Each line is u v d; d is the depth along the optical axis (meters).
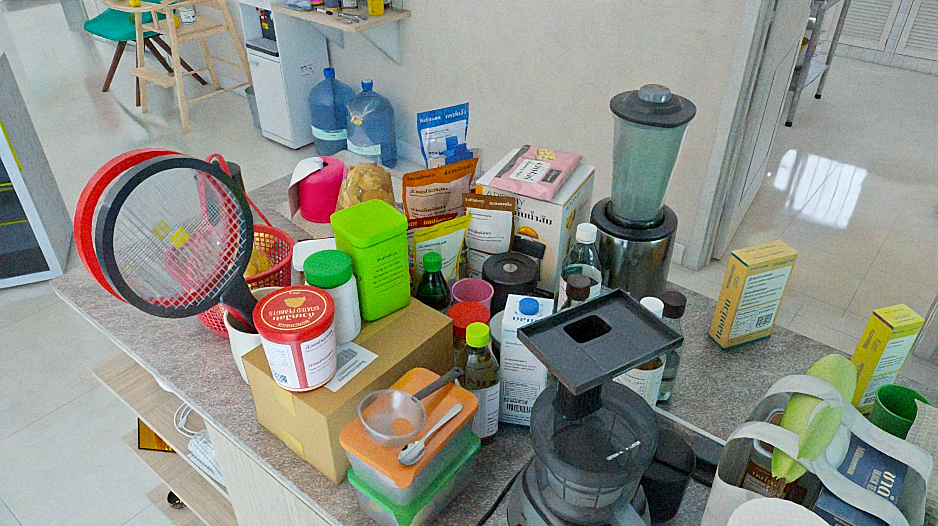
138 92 4.504
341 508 0.986
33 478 2.054
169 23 3.895
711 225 2.860
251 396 1.168
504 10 3.004
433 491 0.916
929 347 2.473
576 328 0.772
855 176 3.725
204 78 4.899
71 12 6.450
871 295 2.832
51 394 2.342
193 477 1.635
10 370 2.439
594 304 0.791
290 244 1.281
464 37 3.217
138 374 1.578
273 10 3.441
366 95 3.861
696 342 1.290
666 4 2.533
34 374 2.423
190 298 1.022
